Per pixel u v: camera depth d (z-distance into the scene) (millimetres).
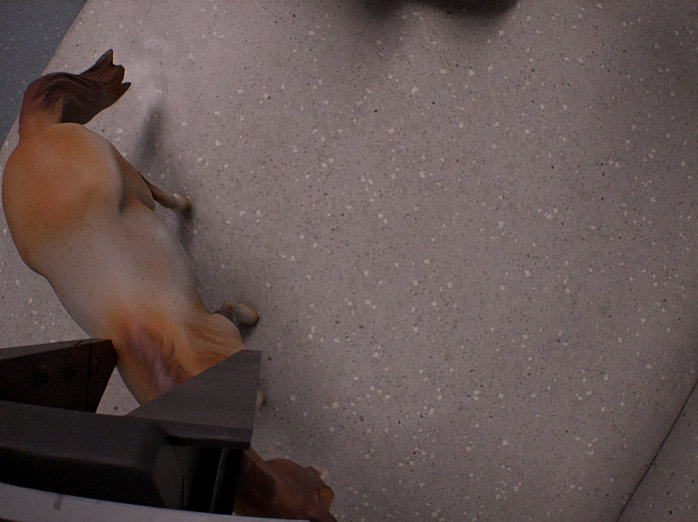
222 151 290
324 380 293
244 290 291
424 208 294
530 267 296
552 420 297
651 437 300
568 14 296
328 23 291
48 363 124
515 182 295
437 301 295
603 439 299
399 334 294
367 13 292
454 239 295
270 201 291
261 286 291
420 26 293
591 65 296
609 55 297
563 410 298
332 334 293
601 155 297
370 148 293
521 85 295
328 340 293
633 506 290
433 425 295
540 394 297
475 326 295
